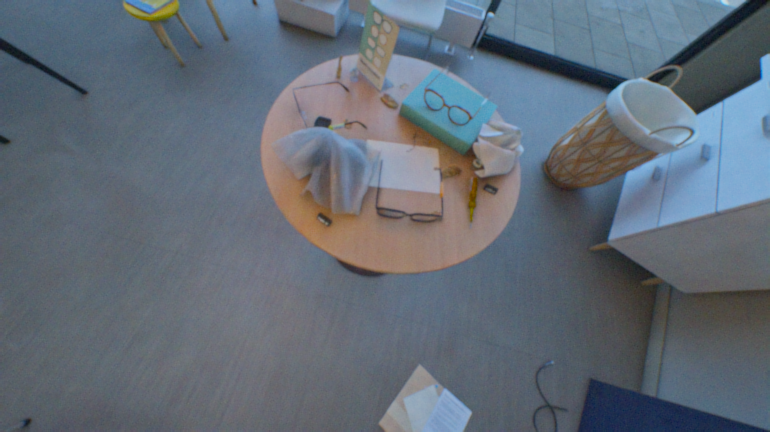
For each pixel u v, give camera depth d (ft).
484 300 4.017
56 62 4.611
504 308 4.013
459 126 1.875
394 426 3.197
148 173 4.043
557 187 5.165
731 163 3.154
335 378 3.318
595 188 5.304
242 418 3.026
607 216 5.054
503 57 6.664
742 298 3.512
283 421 3.070
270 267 3.747
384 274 3.950
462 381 3.520
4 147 3.879
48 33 4.839
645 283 4.480
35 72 4.467
